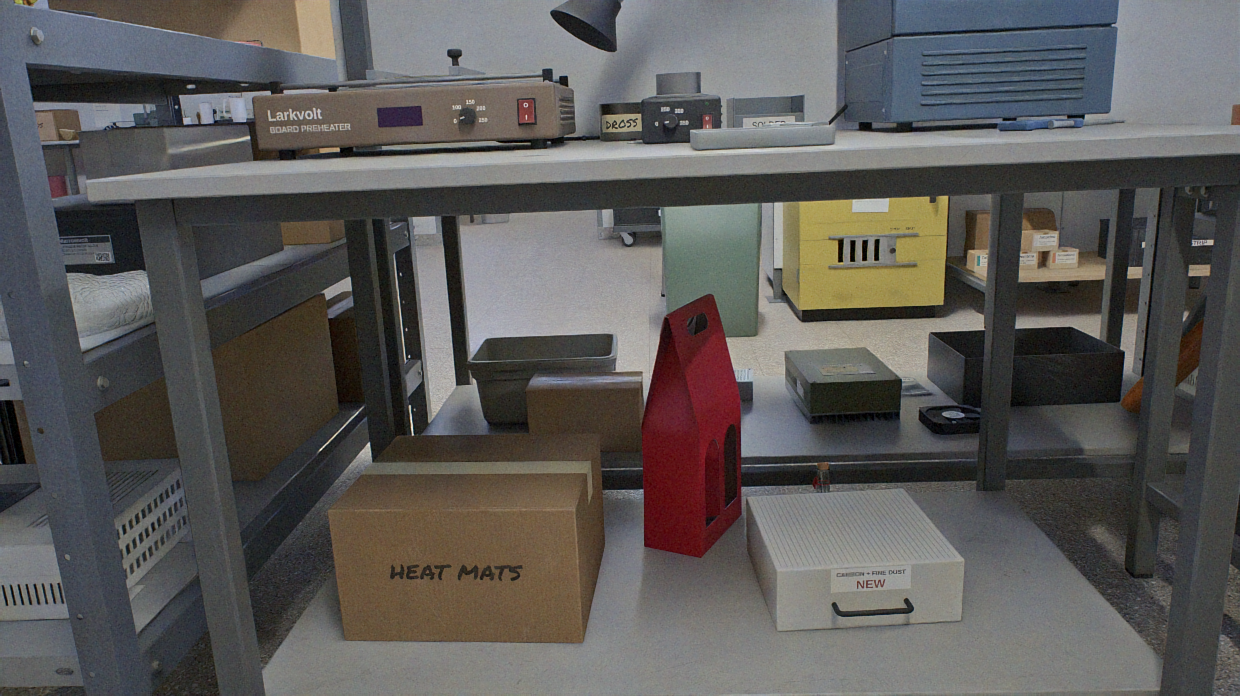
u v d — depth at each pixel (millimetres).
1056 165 930
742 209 3628
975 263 3927
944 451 1848
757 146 986
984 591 1353
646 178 916
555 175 917
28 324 967
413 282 2427
